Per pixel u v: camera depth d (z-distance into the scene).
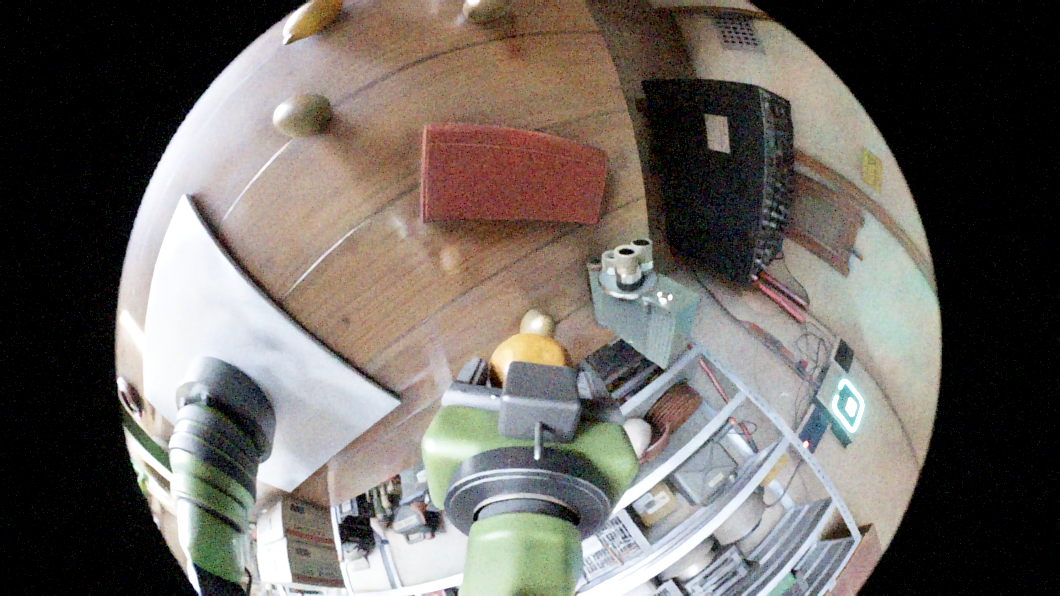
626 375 1.050
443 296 0.271
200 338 0.114
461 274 0.265
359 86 0.097
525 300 0.326
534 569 0.054
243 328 0.153
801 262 0.937
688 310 0.246
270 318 0.170
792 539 0.364
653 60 0.600
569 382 0.110
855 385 0.613
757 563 0.363
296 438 0.261
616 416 0.126
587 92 0.177
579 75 0.160
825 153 0.324
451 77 0.128
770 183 0.565
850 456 0.455
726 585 0.366
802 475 0.620
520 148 0.183
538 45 0.124
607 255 0.290
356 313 0.232
